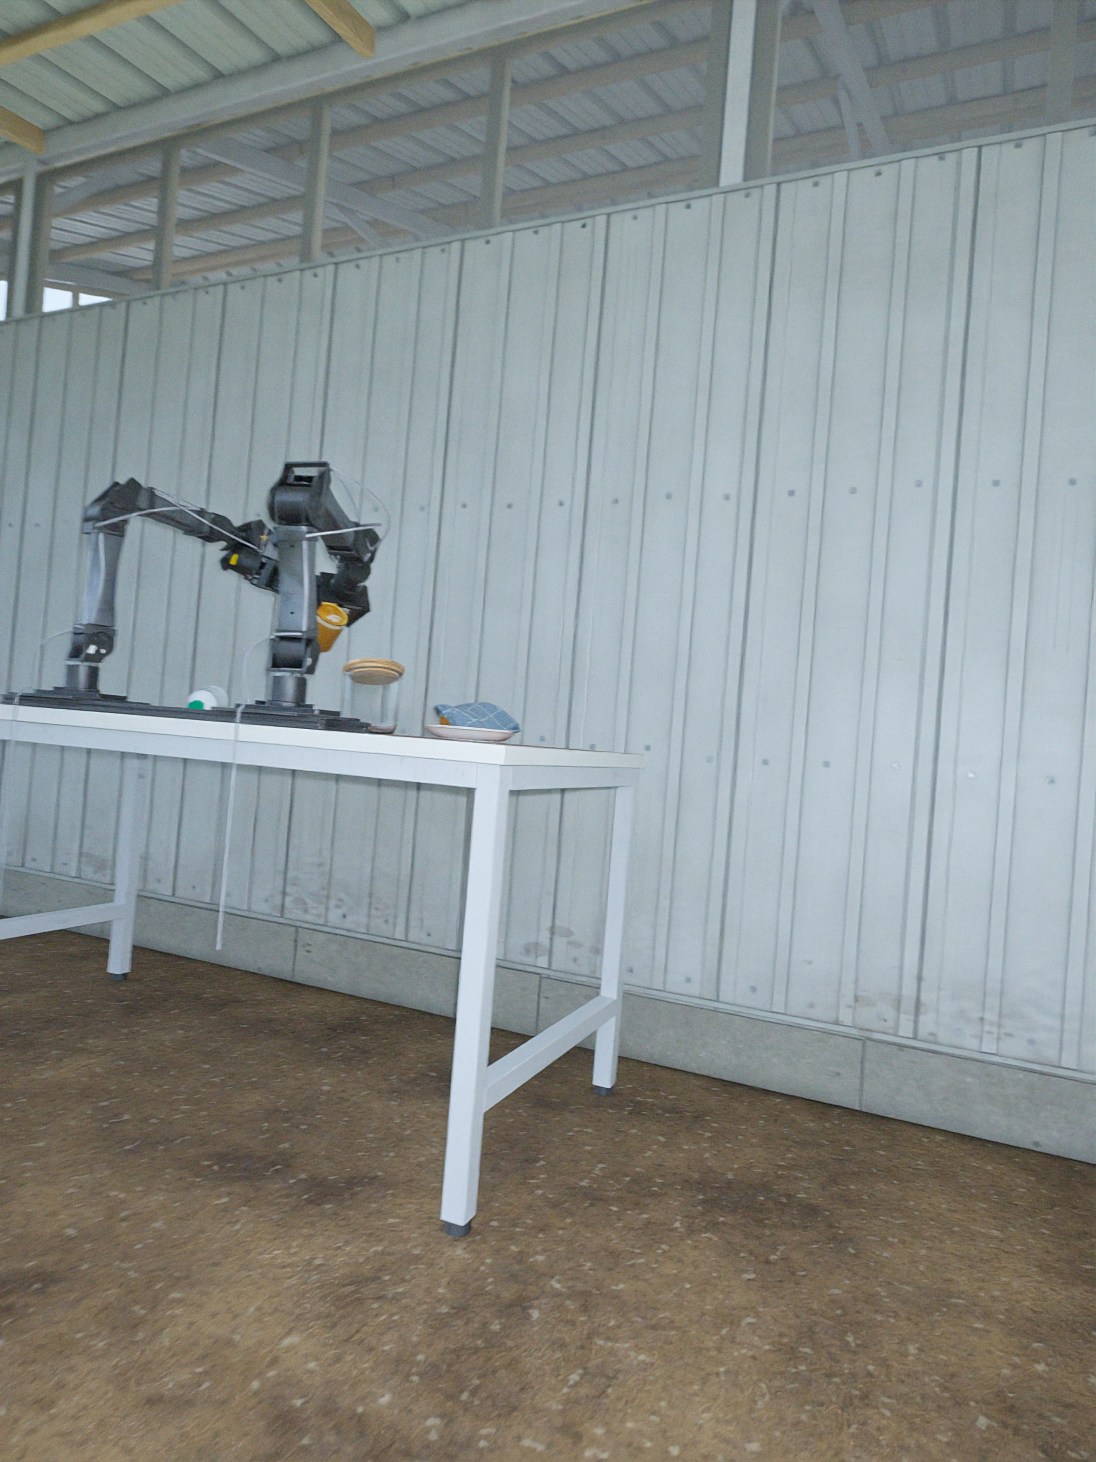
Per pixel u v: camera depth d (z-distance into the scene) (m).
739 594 2.275
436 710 1.961
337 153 4.935
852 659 2.163
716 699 2.294
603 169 5.445
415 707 2.653
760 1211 1.598
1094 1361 1.255
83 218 5.822
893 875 2.103
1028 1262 1.499
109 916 2.610
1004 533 2.041
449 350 2.663
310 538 1.673
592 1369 1.158
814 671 2.198
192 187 5.350
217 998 2.566
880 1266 1.452
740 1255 1.452
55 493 3.346
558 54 3.915
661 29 3.787
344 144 4.632
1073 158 2.019
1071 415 1.997
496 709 2.079
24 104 3.375
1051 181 2.028
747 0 2.399
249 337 2.996
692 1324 1.266
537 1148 1.777
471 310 2.647
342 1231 1.430
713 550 2.315
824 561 2.200
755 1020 2.208
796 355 2.252
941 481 2.093
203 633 3.018
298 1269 1.321
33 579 3.379
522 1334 1.216
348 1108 1.894
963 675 2.062
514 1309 1.268
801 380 2.244
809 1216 1.595
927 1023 2.059
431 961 2.590
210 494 3.034
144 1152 1.635
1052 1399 1.171
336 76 2.982
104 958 2.884
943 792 2.067
